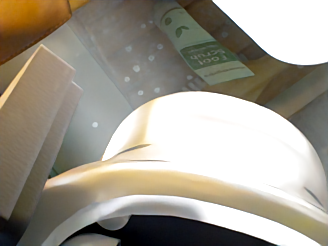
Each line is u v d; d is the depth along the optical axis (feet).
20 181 0.239
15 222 0.231
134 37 3.088
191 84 3.320
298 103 5.706
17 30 1.522
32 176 0.254
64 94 0.305
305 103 5.687
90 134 5.350
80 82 5.091
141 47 3.132
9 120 0.262
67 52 4.912
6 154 0.245
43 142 0.266
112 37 3.040
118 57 3.111
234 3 1.189
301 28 1.122
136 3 3.001
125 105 5.375
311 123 5.567
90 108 5.250
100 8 2.939
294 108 5.692
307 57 1.166
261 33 1.156
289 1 1.109
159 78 3.266
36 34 1.556
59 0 1.550
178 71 3.292
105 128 5.403
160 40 3.156
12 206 0.226
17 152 0.250
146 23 3.076
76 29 4.058
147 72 3.219
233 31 3.305
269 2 1.122
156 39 3.143
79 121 5.242
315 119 5.575
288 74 3.605
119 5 3.000
